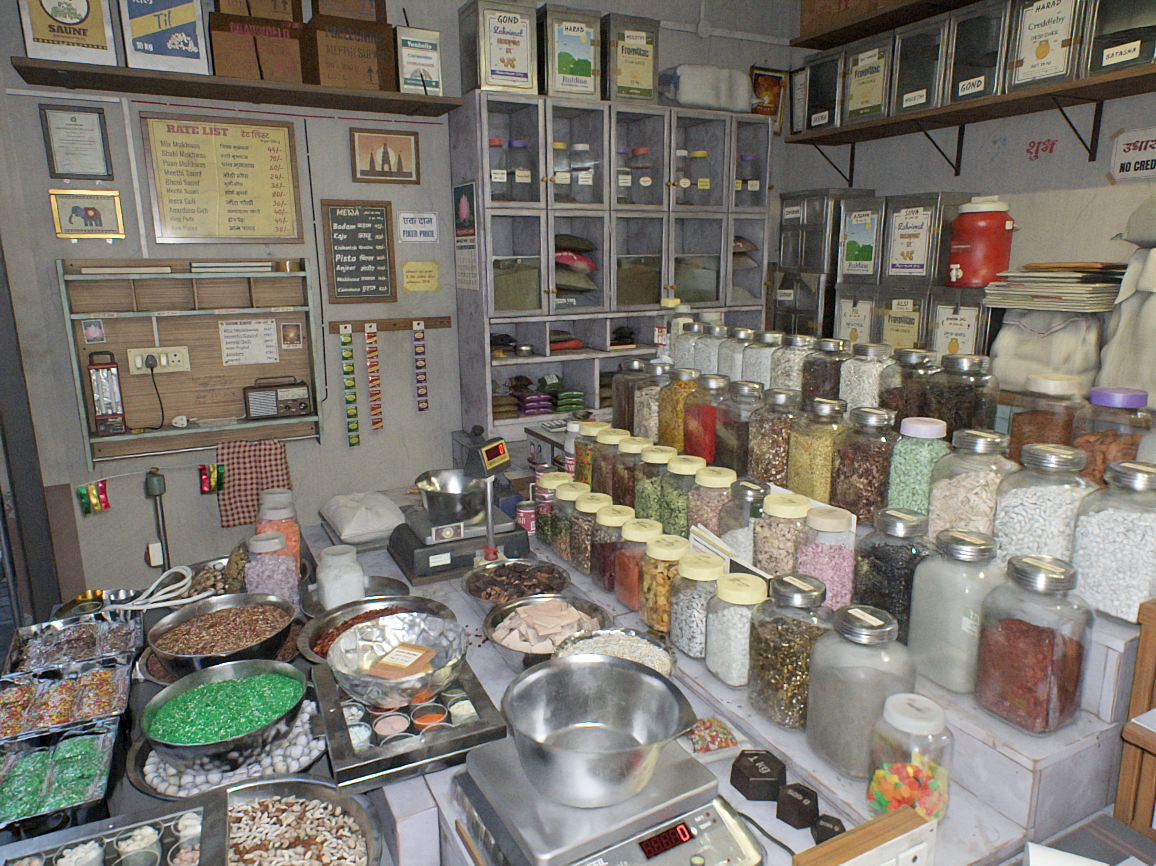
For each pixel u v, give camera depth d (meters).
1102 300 2.533
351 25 2.863
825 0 3.366
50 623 1.745
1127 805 1.069
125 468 2.926
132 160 2.737
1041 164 2.920
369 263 3.182
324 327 3.157
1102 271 2.676
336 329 3.167
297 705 1.312
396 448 3.391
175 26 2.528
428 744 1.098
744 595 1.328
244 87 2.625
